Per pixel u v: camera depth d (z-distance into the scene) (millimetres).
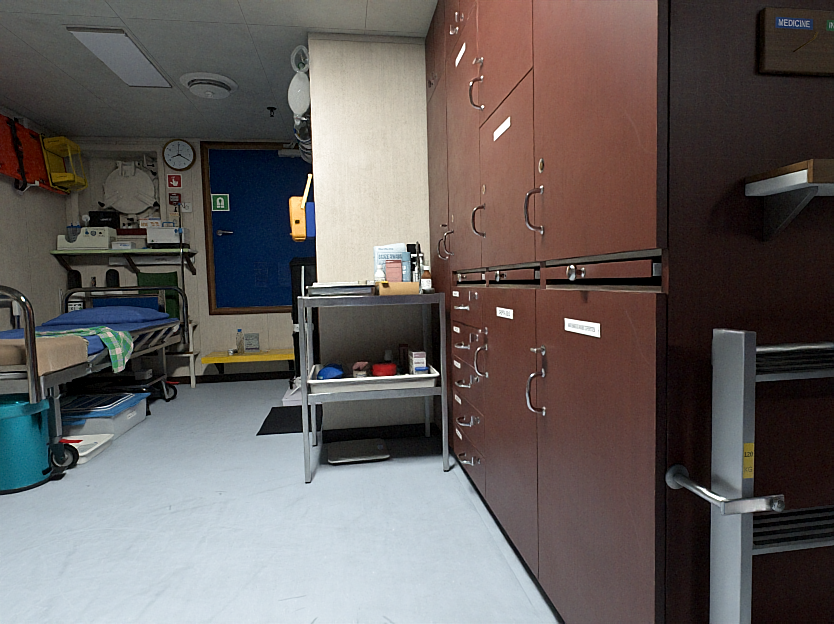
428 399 2726
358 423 2719
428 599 1351
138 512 1920
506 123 1398
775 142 771
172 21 2421
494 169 1528
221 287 4443
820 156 784
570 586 1094
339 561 1547
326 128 2600
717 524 727
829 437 818
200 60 2846
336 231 2639
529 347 1288
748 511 672
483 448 1766
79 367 2471
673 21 733
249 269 4470
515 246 1366
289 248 4512
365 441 2633
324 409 2686
